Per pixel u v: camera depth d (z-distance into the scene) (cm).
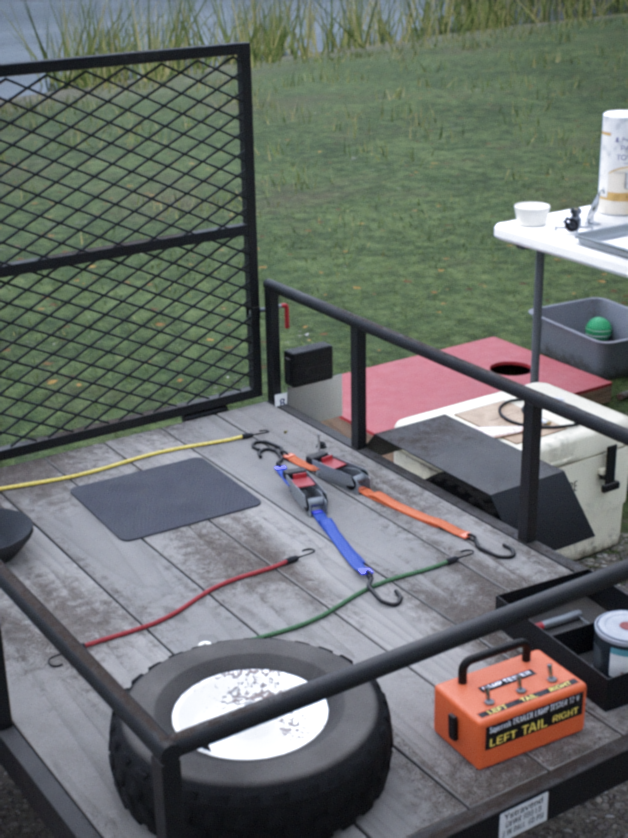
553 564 251.8
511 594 230.8
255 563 254.3
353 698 191.5
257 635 231.3
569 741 200.2
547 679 200.0
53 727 205.9
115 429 313.7
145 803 179.0
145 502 279.5
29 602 179.3
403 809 186.2
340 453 302.6
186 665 200.4
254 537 264.5
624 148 370.1
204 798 173.8
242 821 173.5
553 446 323.6
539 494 275.9
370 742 183.1
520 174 776.8
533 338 382.5
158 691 194.1
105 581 248.9
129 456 303.2
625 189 374.3
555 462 324.7
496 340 486.5
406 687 214.3
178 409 321.8
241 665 202.0
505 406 345.6
